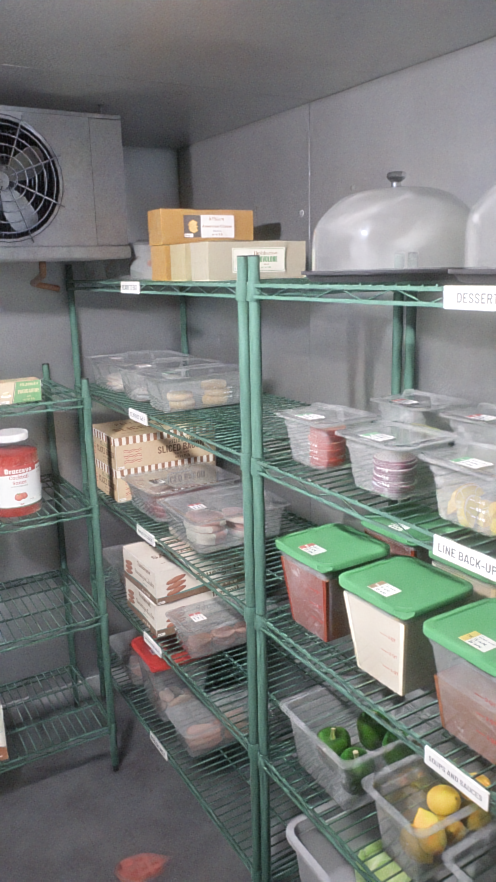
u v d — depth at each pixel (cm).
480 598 137.4
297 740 174.1
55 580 271.2
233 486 254.6
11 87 168.6
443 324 162.6
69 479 266.3
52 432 255.3
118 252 194.3
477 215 150.0
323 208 194.1
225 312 249.4
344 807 180.2
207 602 231.0
